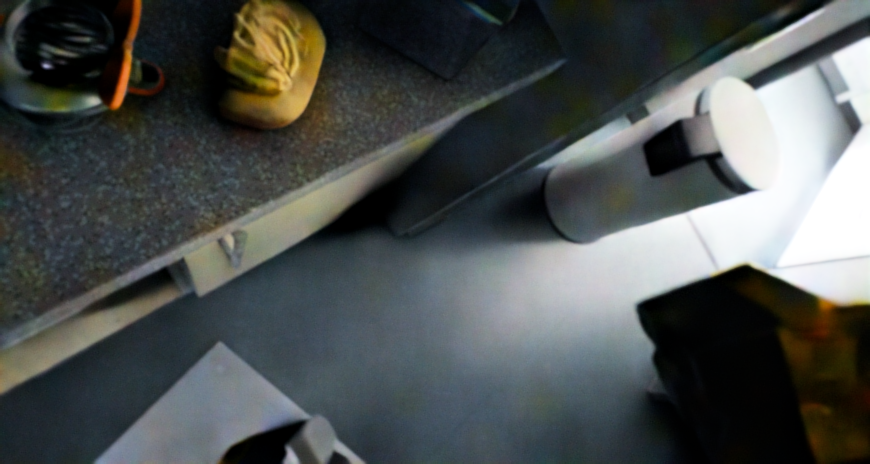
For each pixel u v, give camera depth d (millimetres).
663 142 1225
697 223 2182
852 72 3256
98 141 304
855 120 3401
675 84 550
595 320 1711
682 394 55
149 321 1034
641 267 1909
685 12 502
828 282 1675
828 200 2576
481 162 897
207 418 1036
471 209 1547
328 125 388
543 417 1498
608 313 1753
